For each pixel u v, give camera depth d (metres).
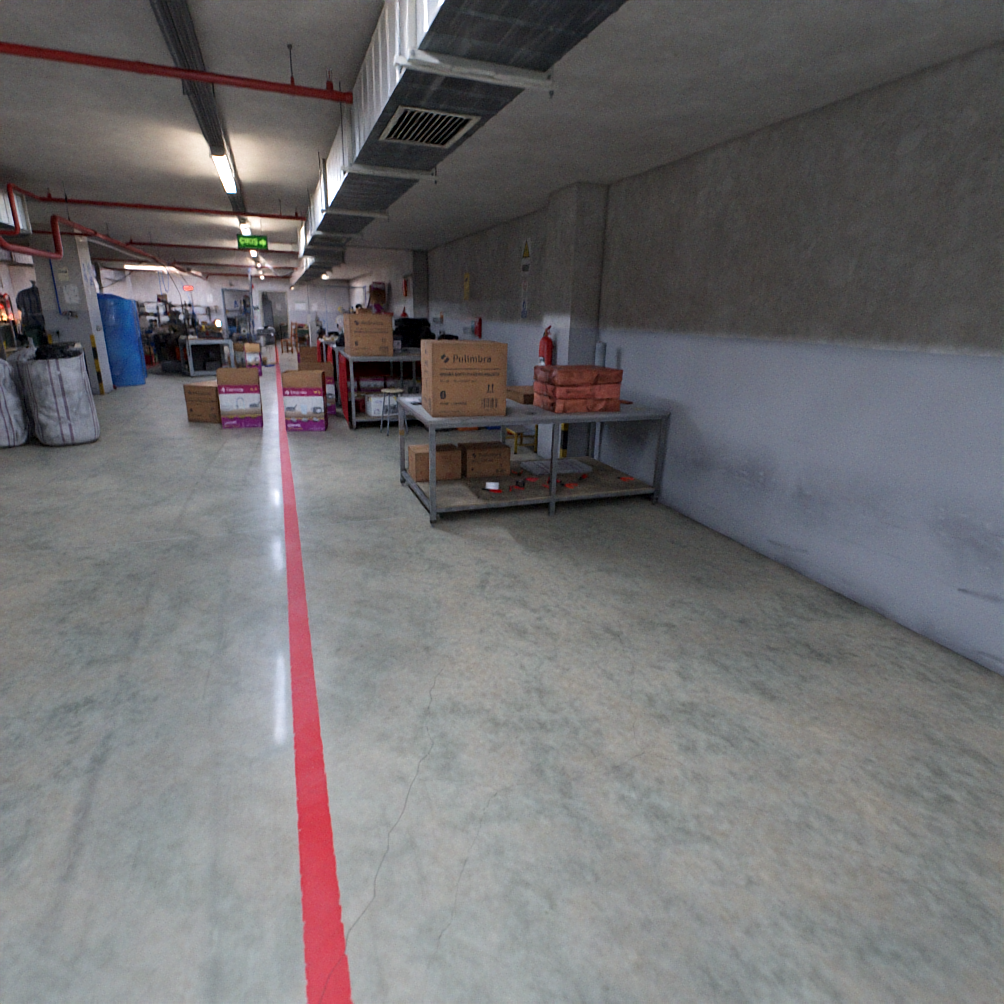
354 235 6.204
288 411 7.530
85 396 6.507
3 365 6.271
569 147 4.248
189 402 7.969
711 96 3.201
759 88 3.072
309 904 1.578
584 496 4.740
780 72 2.867
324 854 1.724
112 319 10.870
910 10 2.268
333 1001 1.359
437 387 4.161
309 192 6.161
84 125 4.033
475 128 2.560
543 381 4.628
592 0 1.494
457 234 9.185
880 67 2.781
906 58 2.679
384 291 15.833
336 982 1.397
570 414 4.508
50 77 3.183
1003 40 2.486
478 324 9.048
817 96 3.160
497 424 4.293
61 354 6.371
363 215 4.777
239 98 3.427
